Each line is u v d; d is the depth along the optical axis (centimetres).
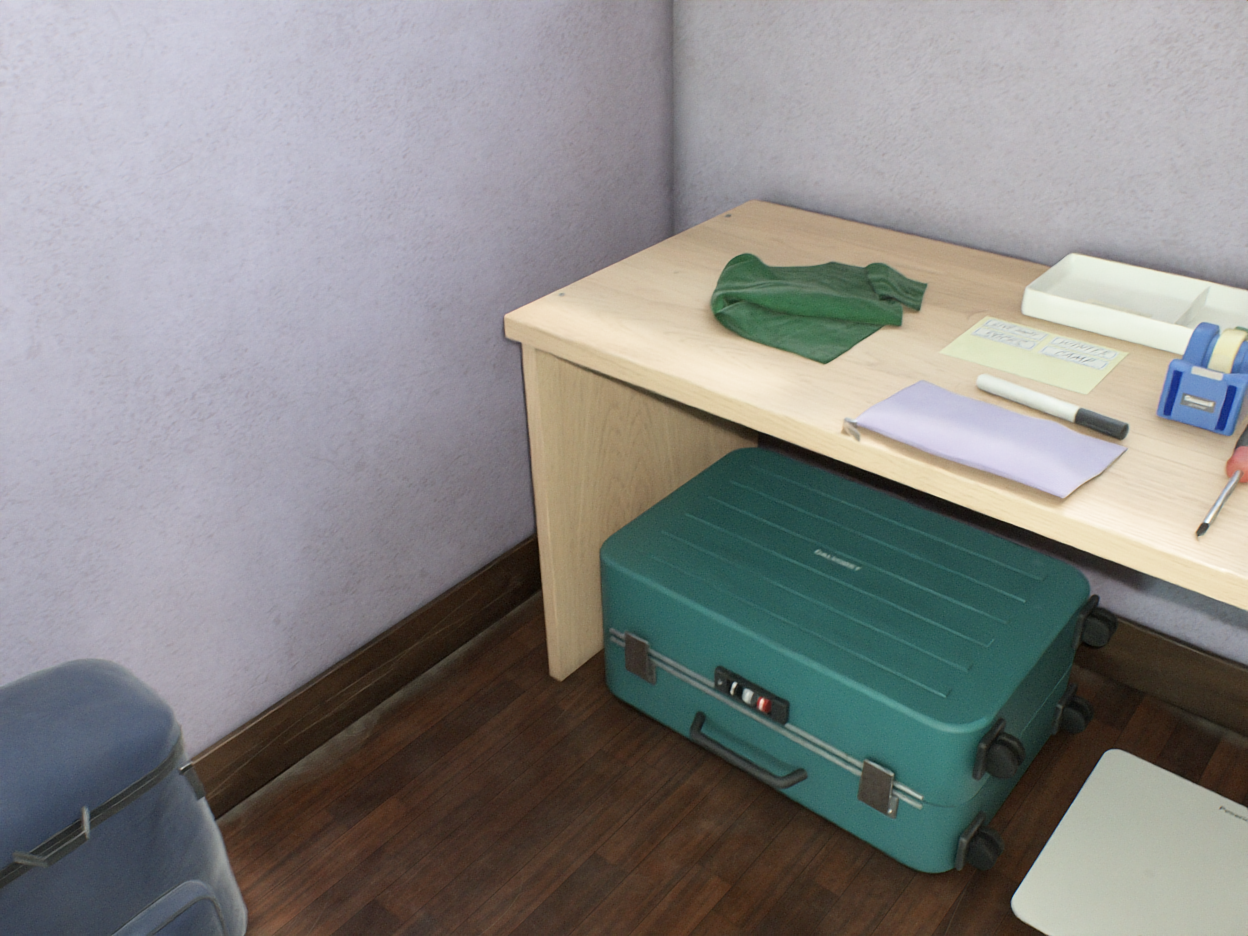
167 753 99.6
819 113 143.2
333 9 111.6
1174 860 121.9
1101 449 94.4
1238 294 115.9
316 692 139.9
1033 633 123.7
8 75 90.9
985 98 128.3
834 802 128.1
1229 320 115.7
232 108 106.8
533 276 147.2
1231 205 116.1
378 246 125.8
